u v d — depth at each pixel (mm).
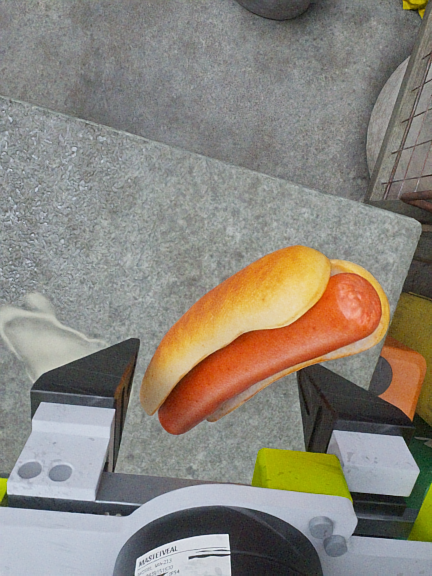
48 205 292
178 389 202
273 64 991
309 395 182
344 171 1029
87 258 297
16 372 306
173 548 104
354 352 153
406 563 121
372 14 985
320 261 136
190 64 985
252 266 150
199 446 318
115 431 150
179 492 116
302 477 122
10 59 969
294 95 1002
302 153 1020
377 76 1003
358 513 144
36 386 144
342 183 1032
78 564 121
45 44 968
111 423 140
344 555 120
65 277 299
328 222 300
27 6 957
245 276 148
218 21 975
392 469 137
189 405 196
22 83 977
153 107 994
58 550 118
